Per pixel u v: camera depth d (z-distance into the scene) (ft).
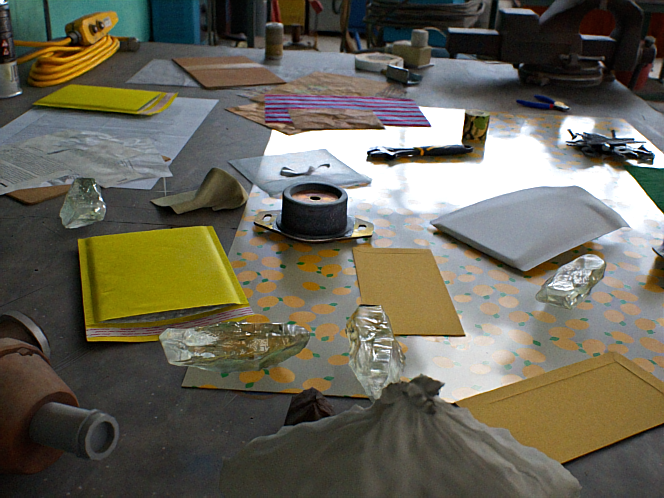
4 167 4.042
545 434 2.255
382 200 3.904
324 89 5.952
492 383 2.486
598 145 4.857
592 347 2.715
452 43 6.625
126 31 10.028
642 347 2.731
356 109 5.425
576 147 4.899
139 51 6.980
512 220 3.550
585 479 2.101
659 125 5.497
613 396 2.444
